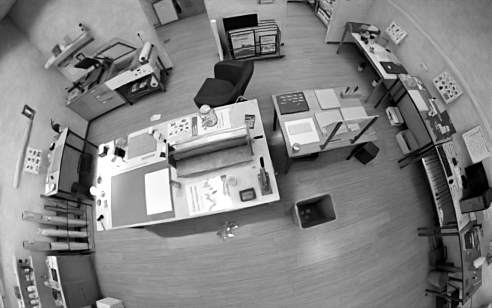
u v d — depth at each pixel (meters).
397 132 2.846
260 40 2.854
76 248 1.727
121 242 2.194
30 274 0.734
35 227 1.130
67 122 2.135
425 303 1.916
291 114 1.952
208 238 2.301
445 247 2.060
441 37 1.433
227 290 2.093
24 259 0.702
